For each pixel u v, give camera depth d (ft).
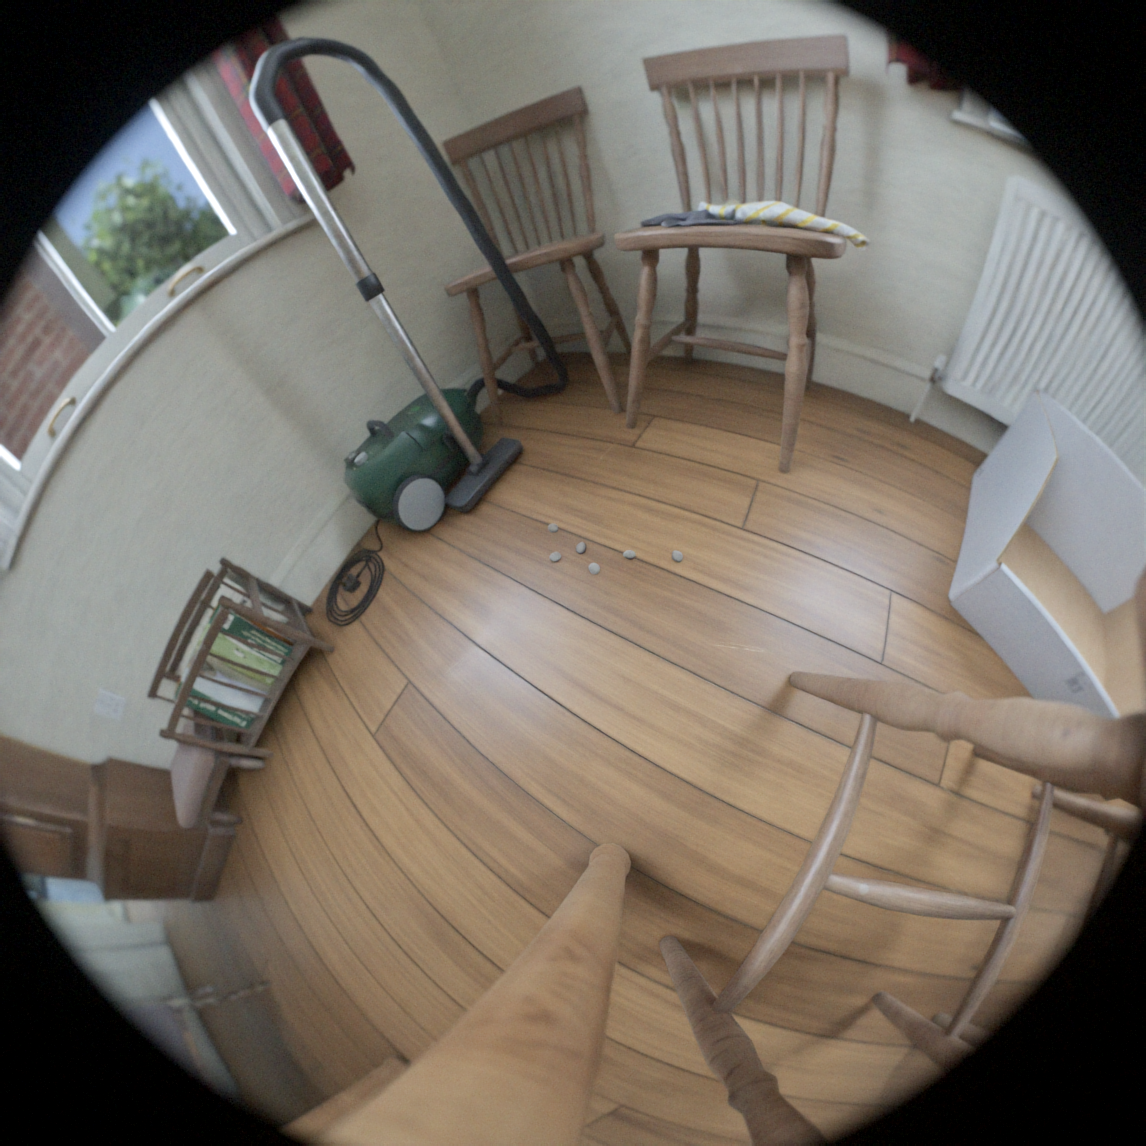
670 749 1.240
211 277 0.716
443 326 2.503
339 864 1.203
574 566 1.878
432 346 2.529
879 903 0.327
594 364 3.258
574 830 1.153
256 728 1.587
